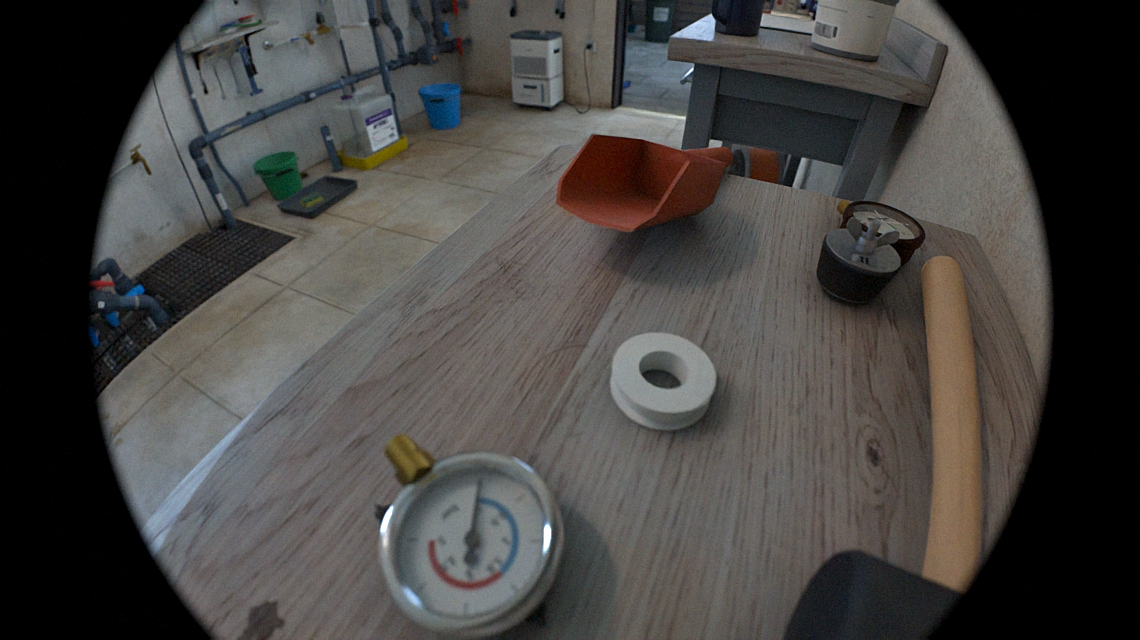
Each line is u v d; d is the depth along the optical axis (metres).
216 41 1.521
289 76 2.137
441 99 2.662
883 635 0.095
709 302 0.279
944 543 0.132
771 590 0.154
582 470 0.193
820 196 0.396
